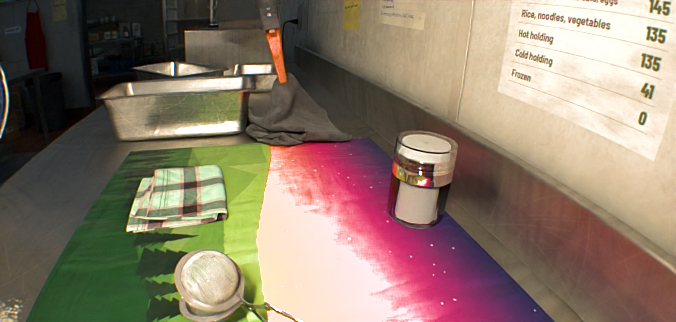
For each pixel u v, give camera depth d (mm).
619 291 210
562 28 282
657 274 177
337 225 386
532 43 324
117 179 446
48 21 2983
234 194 437
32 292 225
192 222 361
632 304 196
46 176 431
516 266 323
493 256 340
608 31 231
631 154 226
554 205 286
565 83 289
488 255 341
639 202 219
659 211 199
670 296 163
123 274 274
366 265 323
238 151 575
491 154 375
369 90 741
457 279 306
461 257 338
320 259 328
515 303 273
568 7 269
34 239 292
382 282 301
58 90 3075
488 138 419
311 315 260
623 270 209
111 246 308
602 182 257
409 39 603
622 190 236
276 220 388
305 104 730
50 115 3036
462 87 463
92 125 676
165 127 592
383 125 681
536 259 308
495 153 368
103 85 5608
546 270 294
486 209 388
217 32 1163
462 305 274
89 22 6734
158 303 250
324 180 492
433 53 530
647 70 200
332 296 282
